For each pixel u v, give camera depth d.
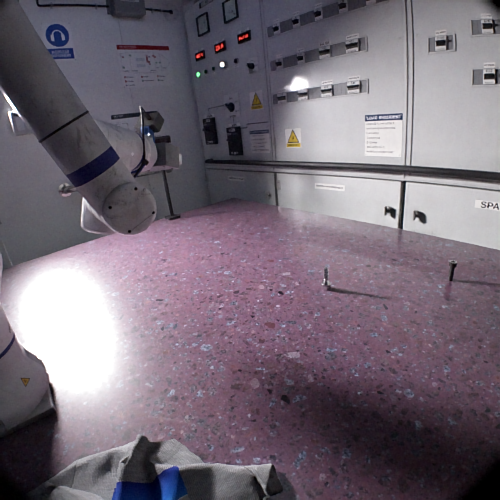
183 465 0.366
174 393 0.488
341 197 1.371
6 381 0.423
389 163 1.157
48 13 1.326
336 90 1.217
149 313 0.721
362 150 1.224
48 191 1.538
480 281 0.677
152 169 0.844
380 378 0.467
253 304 0.710
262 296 0.738
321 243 1.000
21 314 0.767
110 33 1.560
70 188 1.546
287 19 1.260
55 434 0.419
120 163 0.531
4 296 0.876
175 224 1.387
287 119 1.456
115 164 0.517
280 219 1.286
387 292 0.692
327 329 0.598
